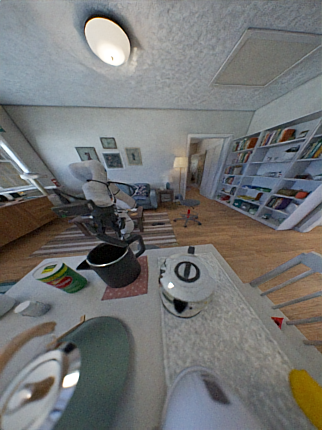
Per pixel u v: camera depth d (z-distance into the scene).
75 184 2.774
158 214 2.494
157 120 2.133
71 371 0.160
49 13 0.771
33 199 1.696
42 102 1.763
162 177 2.900
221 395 0.135
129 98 1.717
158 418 0.186
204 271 0.244
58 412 0.135
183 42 0.969
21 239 1.702
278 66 1.222
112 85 1.444
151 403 0.198
